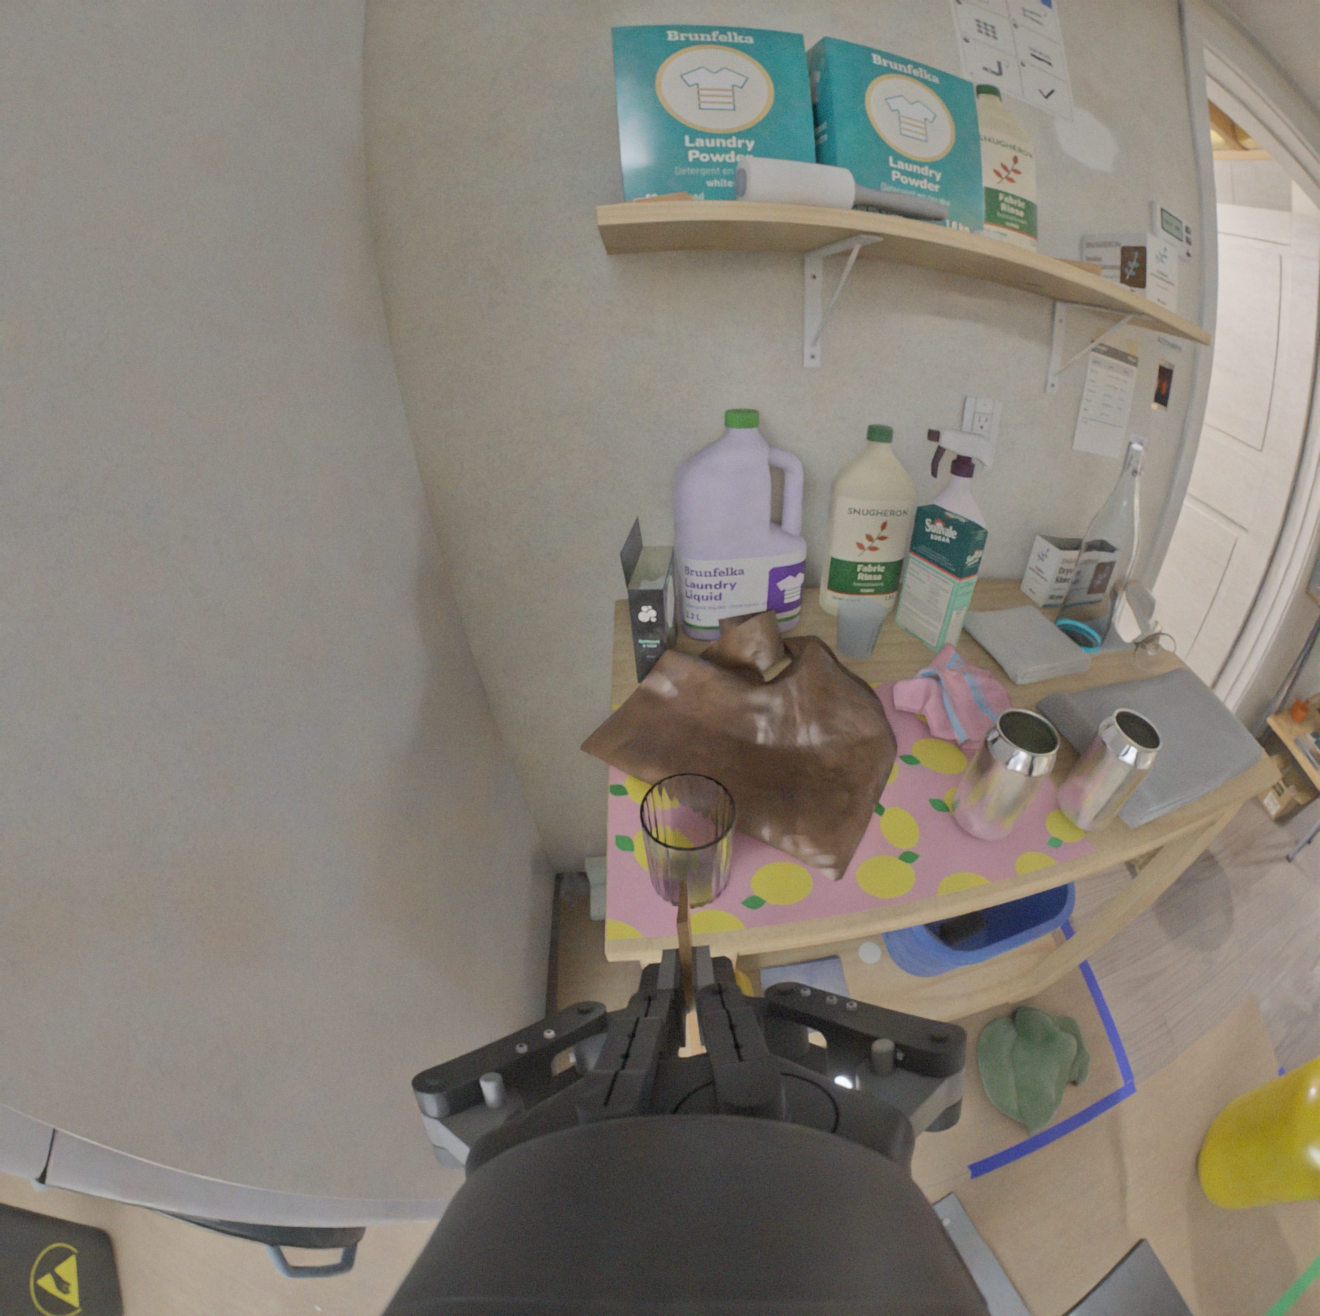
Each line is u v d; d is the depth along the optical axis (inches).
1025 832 15.50
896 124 11.63
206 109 4.49
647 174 13.56
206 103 4.31
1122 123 9.78
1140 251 12.38
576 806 43.19
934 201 13.03
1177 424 22.88
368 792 18.64
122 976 5.89
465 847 28.04
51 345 4.00
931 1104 2.85
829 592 26.82
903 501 22.92
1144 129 9.30
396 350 21.01
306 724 15.12
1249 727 47.86
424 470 25.15
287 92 7.20
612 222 12.99
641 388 23.45
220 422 10.58
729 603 24.77
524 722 36.84
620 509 27.47
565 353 22.11
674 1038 4.91
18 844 4.13
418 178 15.64
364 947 16.22
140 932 6.89
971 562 21.12
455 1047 21.38
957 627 23.55
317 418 15.56
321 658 16.30
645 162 13.24
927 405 24.01
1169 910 35.73
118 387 6.53
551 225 18.12
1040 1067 27.50
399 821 20.86
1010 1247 15.96
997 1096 26.85
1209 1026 23.62
